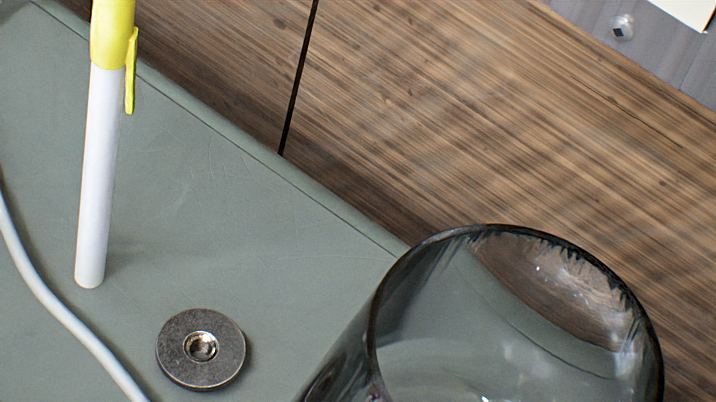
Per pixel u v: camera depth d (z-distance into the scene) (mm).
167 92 547
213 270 505
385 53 518
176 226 513
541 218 520
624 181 487
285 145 582
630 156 479
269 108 574
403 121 533
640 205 489
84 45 550
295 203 525
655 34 377
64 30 553
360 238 520
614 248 507
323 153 571
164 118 537
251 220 518
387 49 517
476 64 496
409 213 561
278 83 562
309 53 542
